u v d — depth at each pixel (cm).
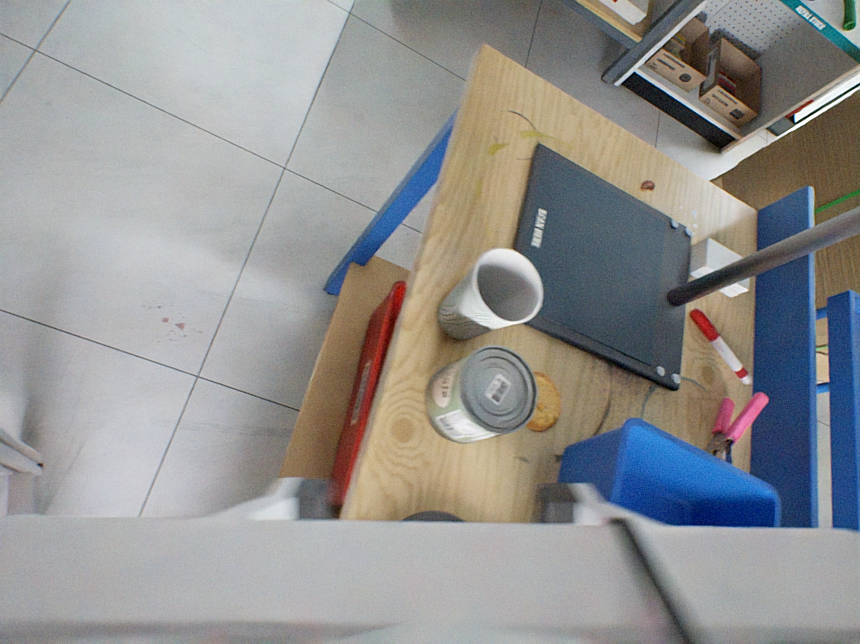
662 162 93.3
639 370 78.1
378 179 171.9
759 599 10.3
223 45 161.4
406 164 177.5
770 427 83.3
